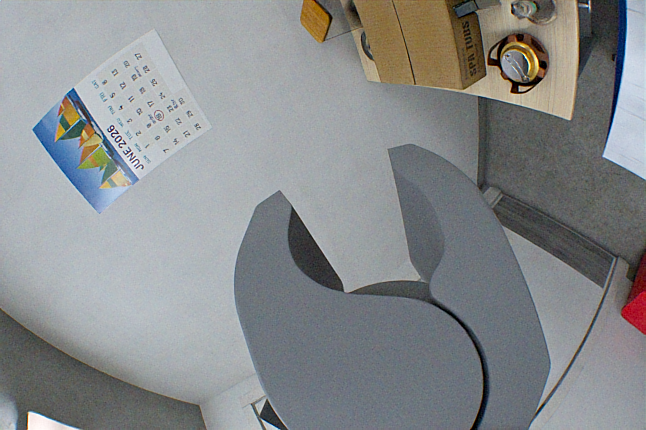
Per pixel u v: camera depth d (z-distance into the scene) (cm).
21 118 30.2
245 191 73.0
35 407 28.1
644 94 12.8
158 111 50.8
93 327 61.3
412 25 36.2
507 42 31.1
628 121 17.3
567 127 81.5
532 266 104.2
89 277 55.7
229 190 70.2
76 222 48.7
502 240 5.3
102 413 53.0
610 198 73.0
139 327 71.9
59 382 44.8
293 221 9.8
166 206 62.1
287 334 5.9
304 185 82.8
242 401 107.1
